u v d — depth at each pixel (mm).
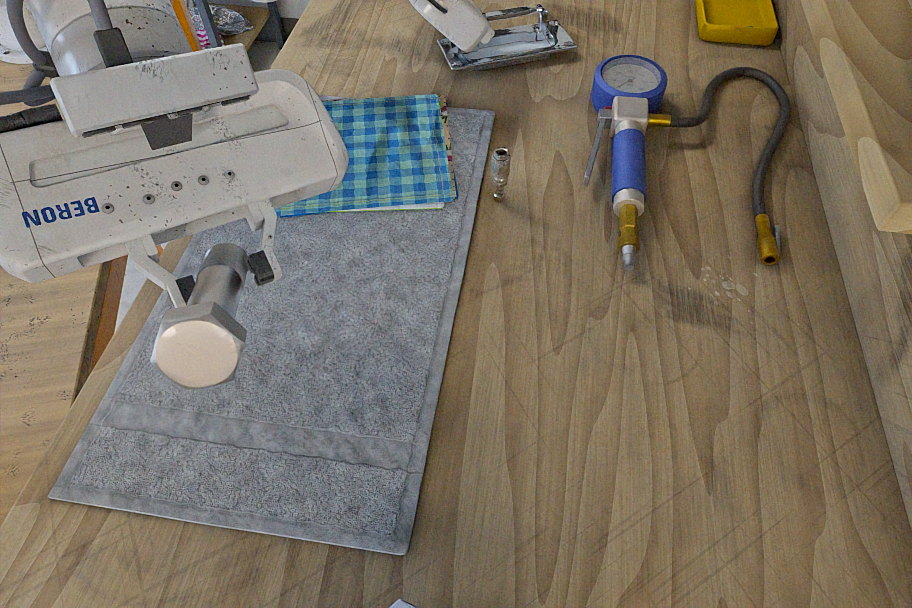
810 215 564
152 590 376
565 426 440
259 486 410
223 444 428
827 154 572
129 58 300
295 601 373
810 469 421
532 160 610
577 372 466
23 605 372
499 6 785
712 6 777
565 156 613
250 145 376
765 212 551
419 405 446
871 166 288
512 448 430
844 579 379
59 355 553
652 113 635
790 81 680
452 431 438
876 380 452
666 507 406
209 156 365
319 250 535
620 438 435
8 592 376
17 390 532
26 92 352
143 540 394
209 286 334
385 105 648
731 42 730
